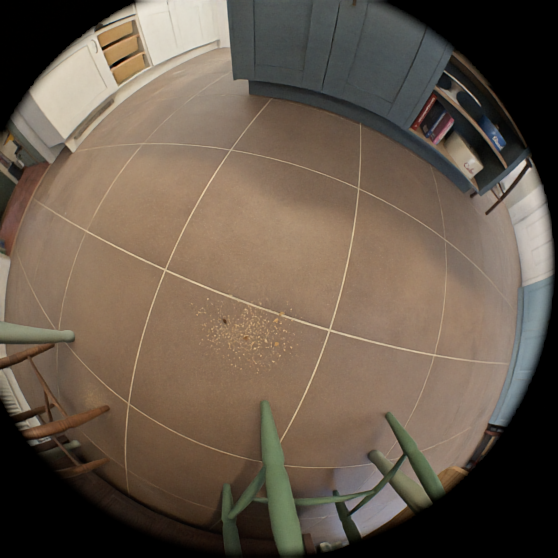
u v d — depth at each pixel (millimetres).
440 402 338
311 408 378
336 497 152
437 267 468
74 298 436
